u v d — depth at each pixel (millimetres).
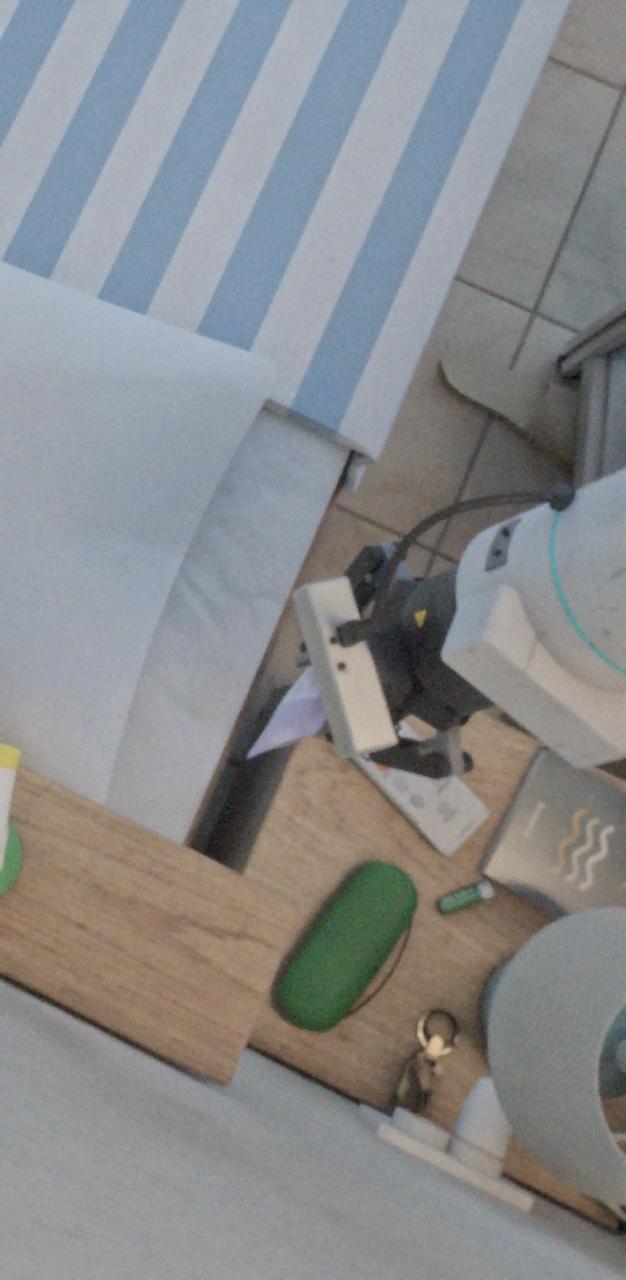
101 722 1504
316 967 1498
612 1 2331
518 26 1756
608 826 1547
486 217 2247
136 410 1535
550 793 1554
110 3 1760
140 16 1757
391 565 861
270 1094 1238
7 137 1721
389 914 1508
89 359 1545
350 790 1574
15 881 1124
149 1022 1102
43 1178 599
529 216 2248
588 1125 1205
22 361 1536
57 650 1481
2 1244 488
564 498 847
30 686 1474
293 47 1750
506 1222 1172
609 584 806
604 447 2017
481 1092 1361
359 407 1652
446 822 1548
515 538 871
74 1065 903
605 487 832
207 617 1607
